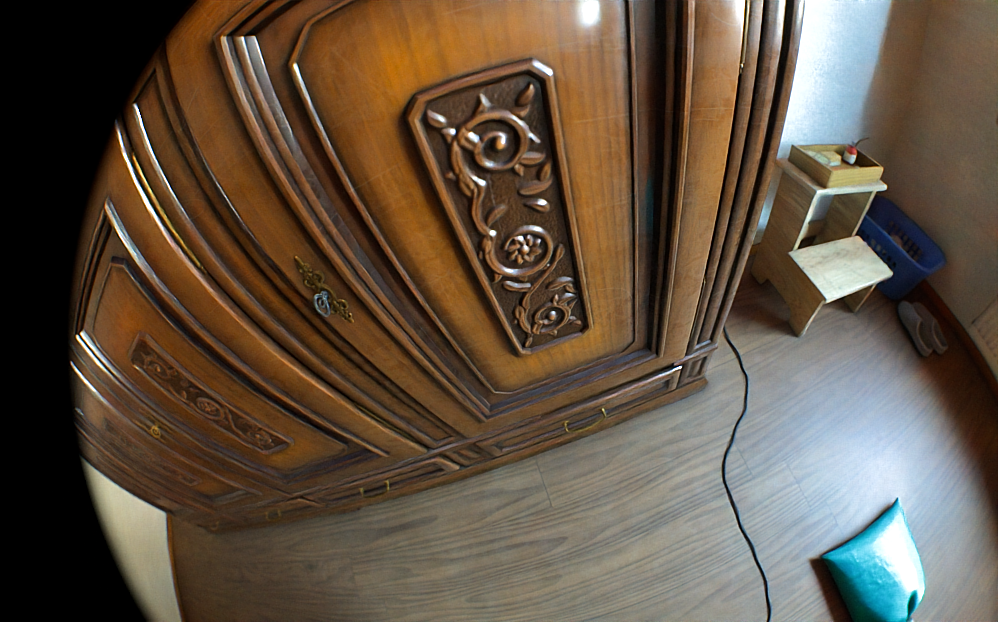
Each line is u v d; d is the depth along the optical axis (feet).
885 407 2.890
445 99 0.635
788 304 3.484
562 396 2.151
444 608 2.118
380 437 1.707
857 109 2.617
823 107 2.531
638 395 2.684
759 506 2.547
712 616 2.050
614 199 1.125
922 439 2.604
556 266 1.274
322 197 0.666
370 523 2.530
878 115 2.740
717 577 2.244
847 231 3.282
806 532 2.347
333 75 0.425
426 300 1.144
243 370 0.834
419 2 0.391
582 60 0.685
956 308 3.213
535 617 2.123
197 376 0.696
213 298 0.584
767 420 2.985
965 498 2.068
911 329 3.285
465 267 1.105
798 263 3.001
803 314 3.269
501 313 1.330
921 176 3.049
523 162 0.872
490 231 1.026
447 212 0.885
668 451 2.908
